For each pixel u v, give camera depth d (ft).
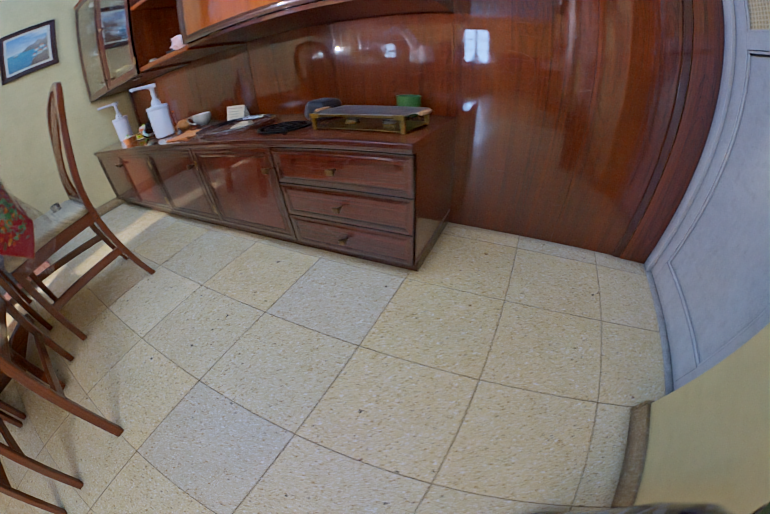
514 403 2.064
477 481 1.531
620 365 2.185
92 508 0.825
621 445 1.522
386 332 2.785
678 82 1.717
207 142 3.018
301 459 1.736
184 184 3.964
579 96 2.421
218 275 3.555
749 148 1.293
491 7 2.054
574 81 2.326
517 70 2.506
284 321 2.926
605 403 1.901
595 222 3.355
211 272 3.609
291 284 3.386
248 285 3.388
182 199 4.298
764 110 0.931
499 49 2.403
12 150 2.838
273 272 3.573
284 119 3.592
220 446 1.762
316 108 3.127
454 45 2.547
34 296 1.880
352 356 2.568
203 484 1.432
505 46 2.352
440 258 3.670
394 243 3.095
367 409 2.123
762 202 1.199
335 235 3.369
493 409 2.043
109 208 5.673
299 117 3.606
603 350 2.363
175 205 4.551
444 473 1.618
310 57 3.201
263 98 3.931
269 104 3.981
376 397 2.215
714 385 0.990
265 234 4.204
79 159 4.516
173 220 4.907
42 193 3.918
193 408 2.038
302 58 3.243
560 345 2.490
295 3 1.801
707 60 1.310
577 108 2.526
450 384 2.281
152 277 3.549
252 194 3.467
